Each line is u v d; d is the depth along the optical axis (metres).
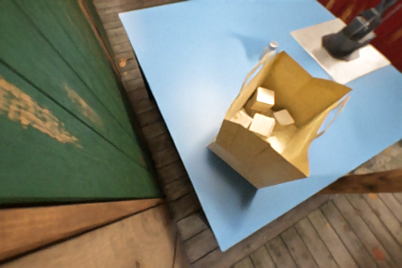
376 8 0.721
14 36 0.197
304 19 0.994
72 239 0.176
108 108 0.529
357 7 1.671
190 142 0.610
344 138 0.674
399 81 0.842
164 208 0.990
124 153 0.509
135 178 0.511
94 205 0.221
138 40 0.802
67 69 0.320
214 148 0.563
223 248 0.484
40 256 0.135
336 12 1.832
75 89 0.319
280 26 0.945
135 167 0.576
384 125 0.719
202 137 0.622
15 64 0.179
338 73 0.814
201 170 0.571
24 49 0.206
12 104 0.152
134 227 0.371
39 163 0.156
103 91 0.556
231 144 0.459
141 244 0.372
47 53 0.264
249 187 0.562
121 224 0.311
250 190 0.558
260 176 0.473
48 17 0.329
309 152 0.635
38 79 0.210
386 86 0.819
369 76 0.838
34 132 0.166
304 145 0.403
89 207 0.208
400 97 0.797
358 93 0.784
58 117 0.220
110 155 0.366
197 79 0.734
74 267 0.164
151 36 0.821
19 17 0.224
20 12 0.232
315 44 0.890
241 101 0.526
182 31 0.856
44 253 0.139
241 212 0.528
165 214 0.931
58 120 0.217
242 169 0.523
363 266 1.182
